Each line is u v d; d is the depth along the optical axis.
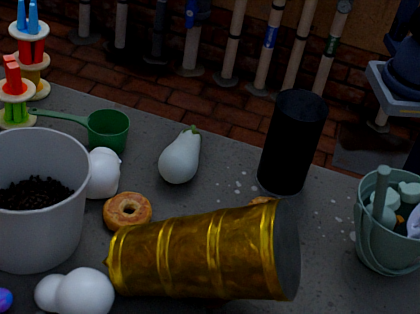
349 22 2.694
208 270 0.874
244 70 2.977
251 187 1.238
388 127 2.820
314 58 2.840
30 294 0.964
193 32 2.780
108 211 1.088
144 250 0.919
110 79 2.754
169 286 0.906
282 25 2.794
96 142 1.206
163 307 0.987
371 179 1.124
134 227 0.968
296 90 1.191
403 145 2.743
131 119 1.337
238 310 1.007
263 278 0.846
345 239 1.172
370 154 2.652
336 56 2.804
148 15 2.944
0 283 0.970
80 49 2.896
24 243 0.933
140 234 0.942
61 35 2.961
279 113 1.133
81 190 0.936
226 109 2.730
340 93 2.909
